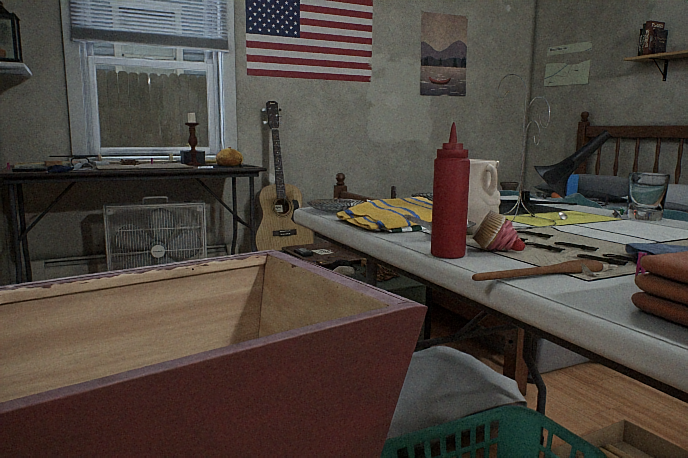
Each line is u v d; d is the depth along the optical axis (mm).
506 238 860
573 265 750
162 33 3079
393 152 3946
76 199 3063
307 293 814
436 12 3914
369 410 651
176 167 2653
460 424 1340
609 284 703
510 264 804
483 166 1011
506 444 1408
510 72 4309
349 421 635
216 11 3200
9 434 404
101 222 3142
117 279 787
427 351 1956
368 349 615
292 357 550
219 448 530
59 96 2943
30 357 728
